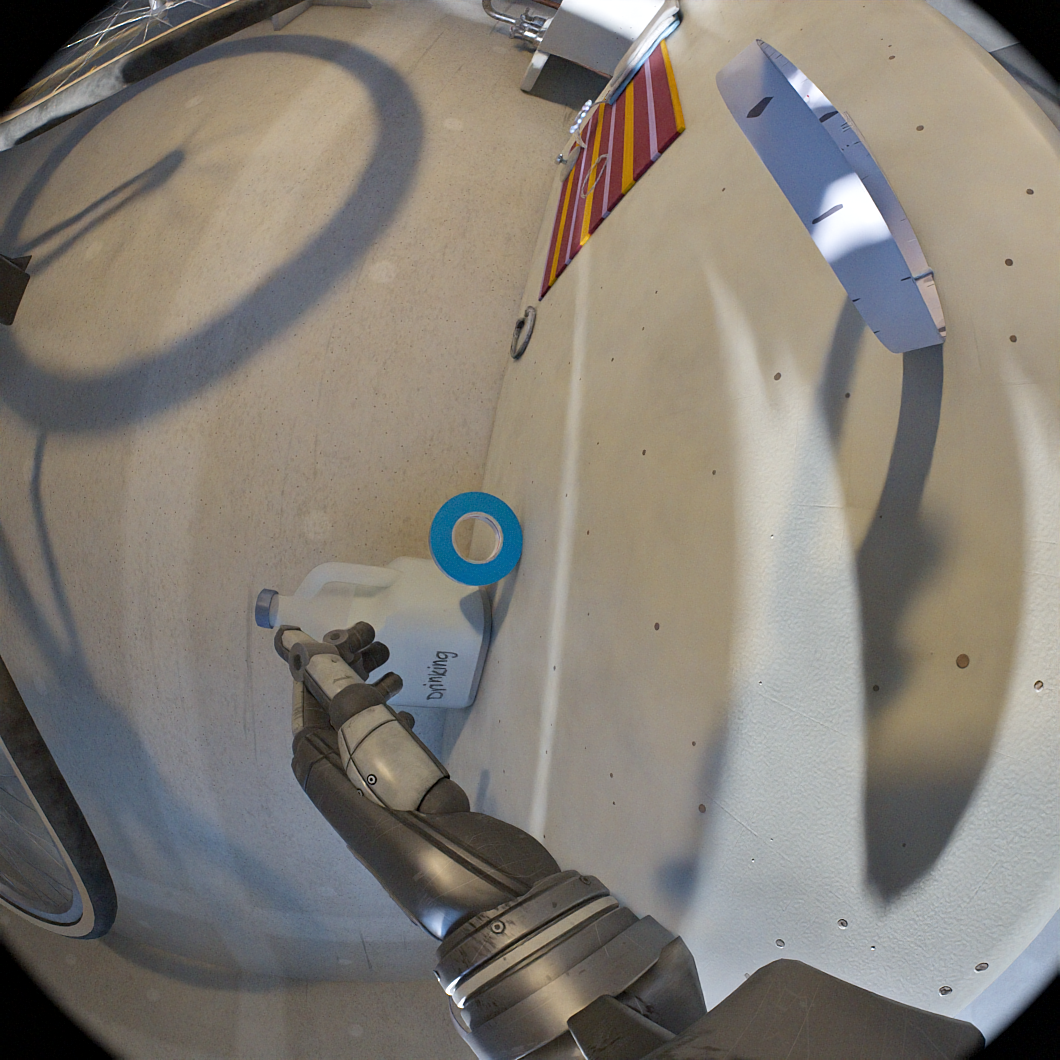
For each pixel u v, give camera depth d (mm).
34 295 196
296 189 395
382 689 195
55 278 216
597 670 197
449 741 506
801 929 57
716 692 122
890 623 71
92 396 309
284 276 420
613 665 185
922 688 59
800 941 55
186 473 400
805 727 87
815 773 79
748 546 122
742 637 118
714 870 95
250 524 447
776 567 110
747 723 106
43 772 96
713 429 146
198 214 332
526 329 435
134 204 263
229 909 407
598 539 220
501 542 332
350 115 392
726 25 108
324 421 476
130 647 368
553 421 319
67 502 305
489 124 493
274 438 450
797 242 103
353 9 290
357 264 460
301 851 487
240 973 375
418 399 523
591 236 308
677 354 173
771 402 119
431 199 484
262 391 435
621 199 256
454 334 532
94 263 256
